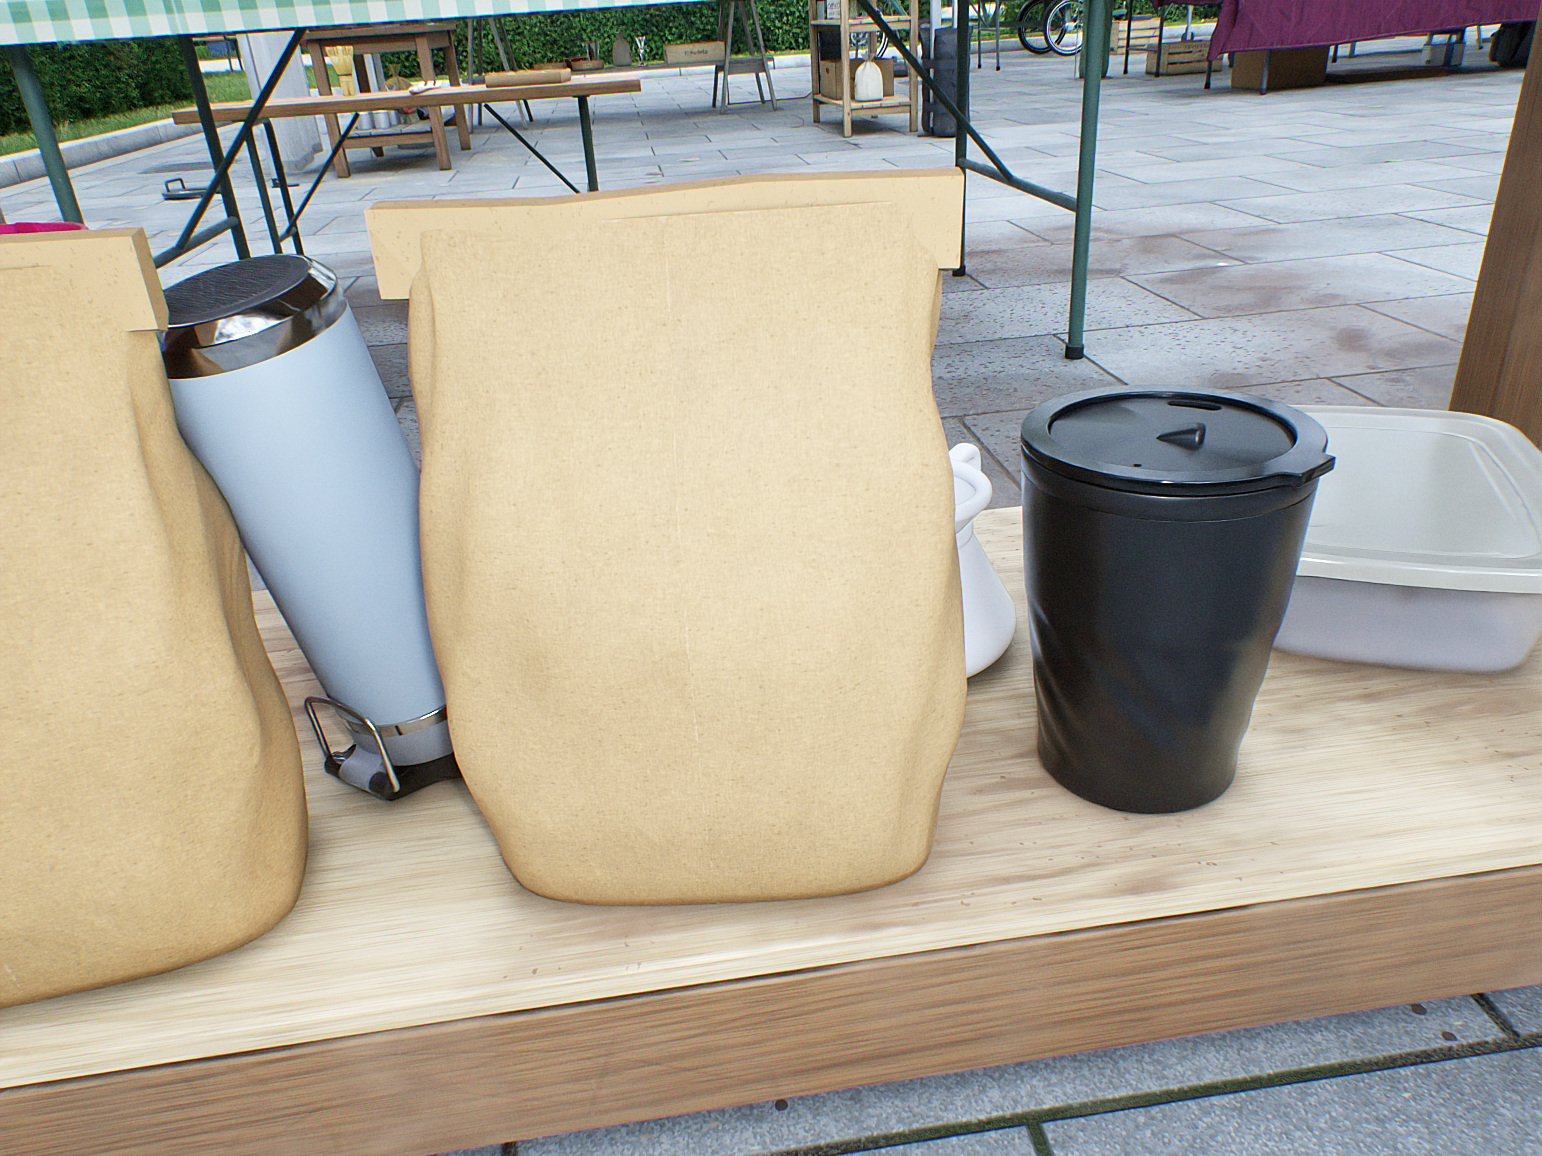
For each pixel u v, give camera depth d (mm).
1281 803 508
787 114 6820
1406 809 499
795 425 395
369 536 473
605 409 398
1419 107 5008
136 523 389
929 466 400
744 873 452
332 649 498
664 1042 460
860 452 394
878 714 421
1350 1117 640
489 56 12093
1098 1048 496
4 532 376
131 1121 441
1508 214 763
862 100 5498
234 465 442
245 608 463
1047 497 456
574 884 461
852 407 396
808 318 398
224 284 440
